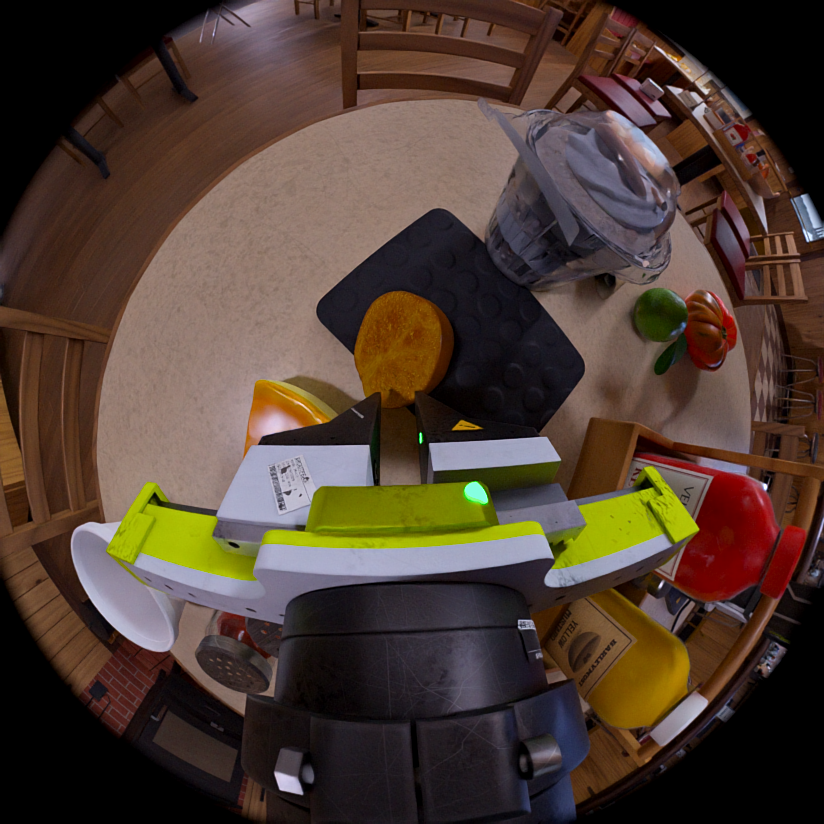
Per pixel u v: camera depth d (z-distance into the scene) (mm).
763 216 391
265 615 55
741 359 283
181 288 171
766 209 1000
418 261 194
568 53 1043
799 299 390
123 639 762
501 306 204
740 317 1360
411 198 195
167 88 612
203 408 180
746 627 52
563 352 213
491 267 202
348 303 189
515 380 208
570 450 223
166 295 169
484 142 201
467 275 200
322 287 189
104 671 463
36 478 178
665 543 56
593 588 59
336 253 189
